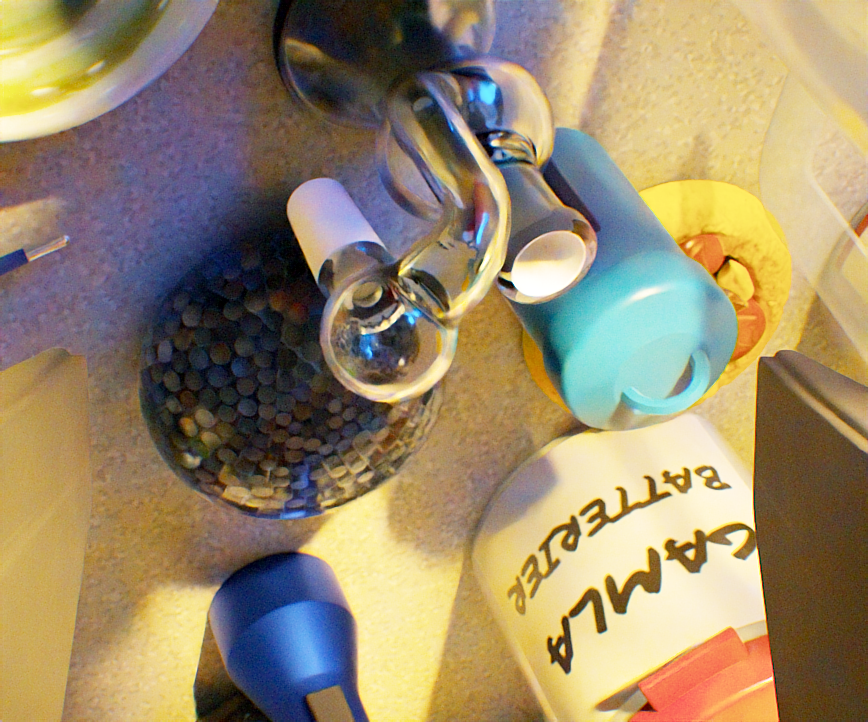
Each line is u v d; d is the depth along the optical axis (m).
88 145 0.409
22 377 0.118
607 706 0.477
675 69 0.457
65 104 0.375
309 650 0.500
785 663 0.119
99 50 0.377
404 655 0.573
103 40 0.377
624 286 0.403
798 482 0.115
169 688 0.542
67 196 0.416
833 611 0.107
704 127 0.473
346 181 0.442
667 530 0.496
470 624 0.575
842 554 0.105
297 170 0.435
